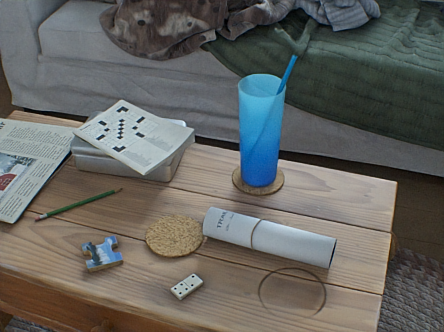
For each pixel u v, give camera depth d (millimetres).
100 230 1001
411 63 1604
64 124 1261
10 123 1235
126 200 1062
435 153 1741
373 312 857
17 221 1016
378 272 921
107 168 1109
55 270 925
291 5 1753
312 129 1818
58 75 1973
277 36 1699
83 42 1848
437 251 1628
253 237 927
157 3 1655
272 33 1717
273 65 1697
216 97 1856
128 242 978
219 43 1710
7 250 959
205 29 1656
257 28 1758
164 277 917
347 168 1934
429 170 1790
